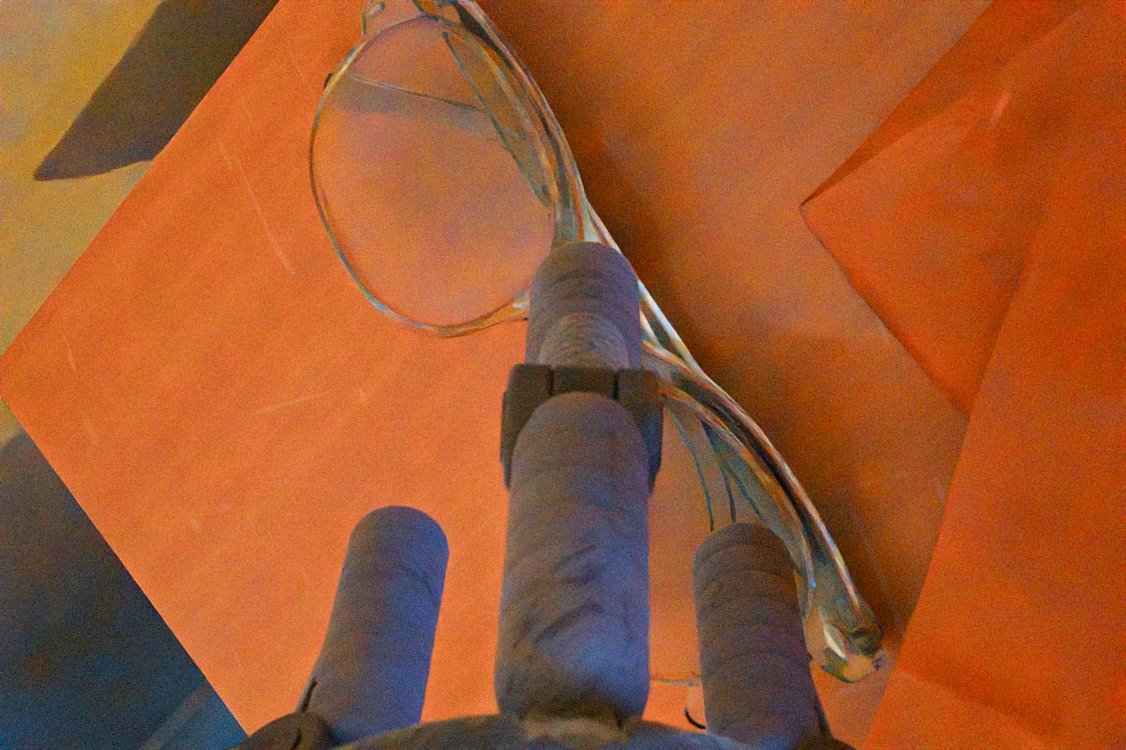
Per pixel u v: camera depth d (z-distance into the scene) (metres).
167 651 0.855
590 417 0.207
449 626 0.375
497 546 0.368
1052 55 0.284
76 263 0.405
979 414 0.296
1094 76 0.260
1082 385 0.283
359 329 0.375
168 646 0.850
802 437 0.336
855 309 0.329
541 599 0.184
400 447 0.375
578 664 0.177
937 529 0.327
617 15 0.342
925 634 0.322
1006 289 0.296
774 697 0.249
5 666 0.728
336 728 0.241
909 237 0.302
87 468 0.412
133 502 0.407
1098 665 0.305
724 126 0.335
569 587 0.184
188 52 0.455
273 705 0.397
